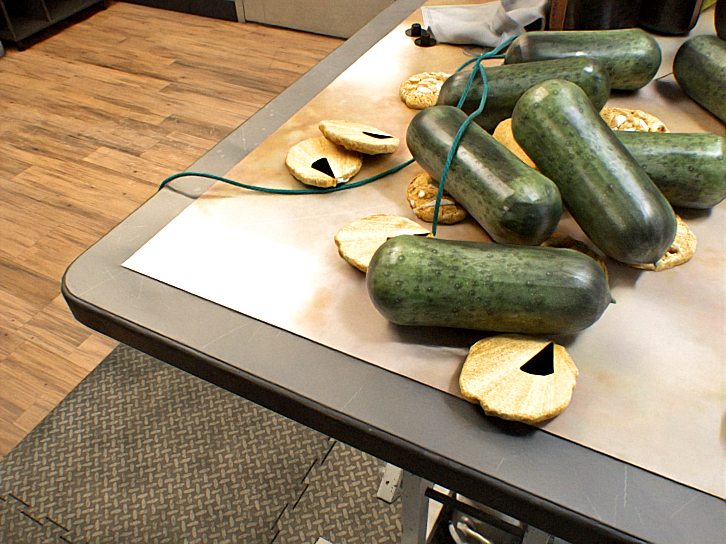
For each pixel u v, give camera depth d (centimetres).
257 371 38.4
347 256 43.1
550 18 66.8
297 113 60.4
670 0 67.6
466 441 34.4
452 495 125.0
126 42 291.7
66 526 122.8
